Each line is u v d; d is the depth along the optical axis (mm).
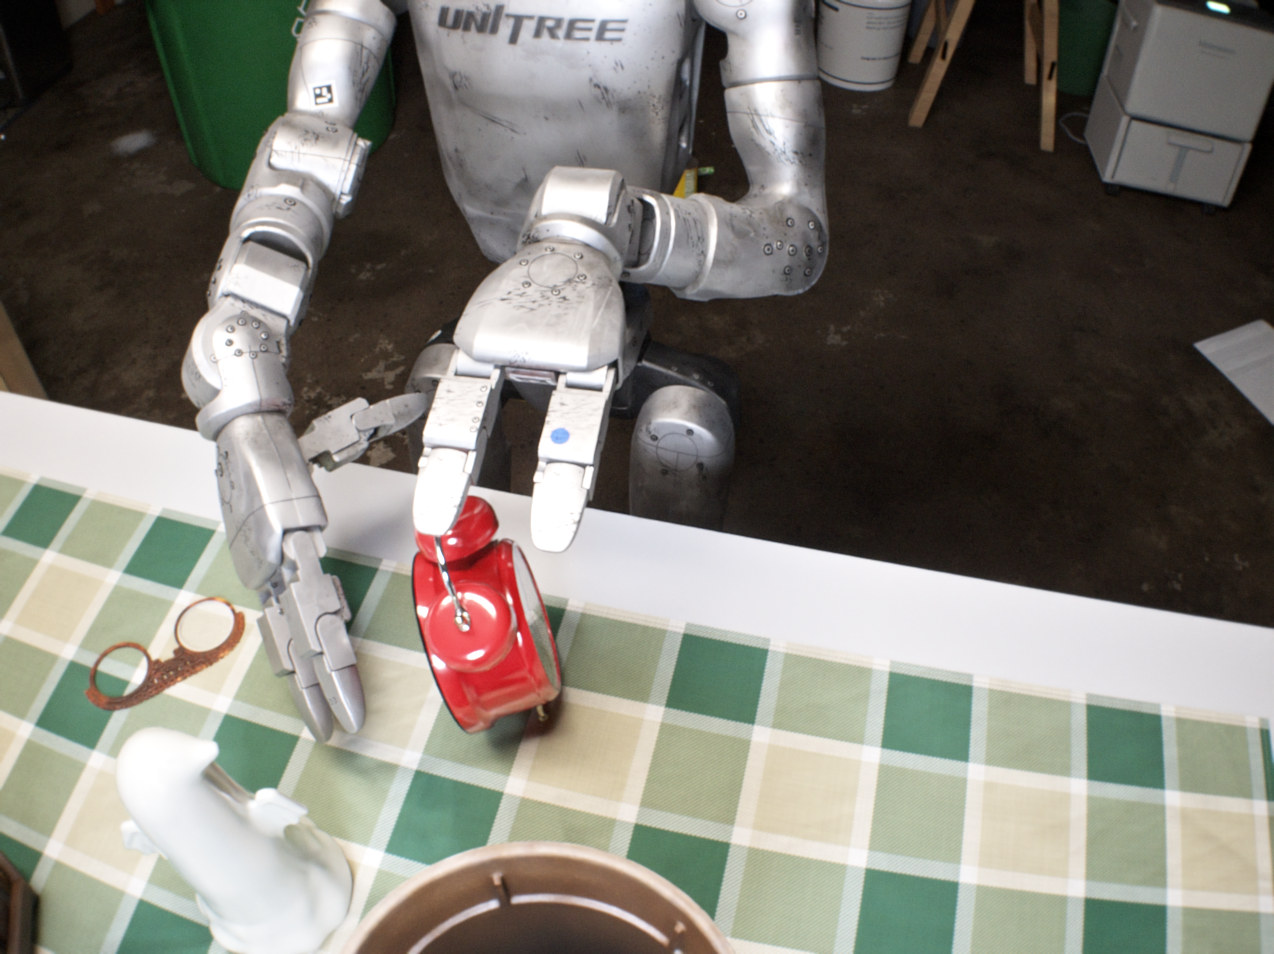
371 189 2429
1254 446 1850
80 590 627
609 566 651
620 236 541
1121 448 1841
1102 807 530
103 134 2727
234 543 511
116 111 2832
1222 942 466
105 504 680
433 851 517
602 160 702
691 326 2062
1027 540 1688
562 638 613
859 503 1743
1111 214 2415
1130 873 501
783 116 631
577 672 596
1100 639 611
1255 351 2056
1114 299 2164
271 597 517
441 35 655
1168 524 1711
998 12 3352
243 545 497
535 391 909
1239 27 2008
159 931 473
